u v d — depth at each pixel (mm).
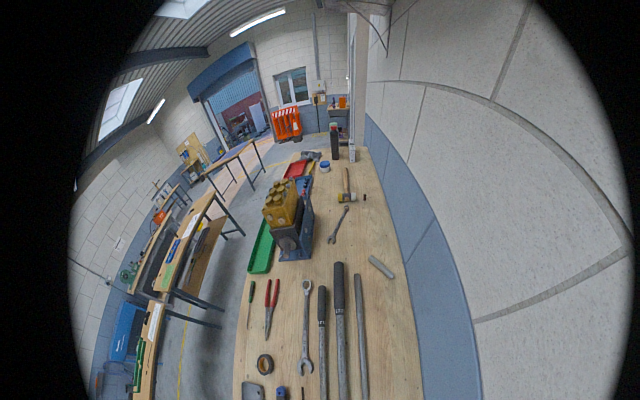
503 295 108
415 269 387
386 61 298
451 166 186
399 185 449
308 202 465
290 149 3088
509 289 99
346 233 527
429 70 142
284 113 2724
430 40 94
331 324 384
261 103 4606
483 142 104
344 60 1936
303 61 1808
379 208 593
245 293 414
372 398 295
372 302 413
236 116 4511
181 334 956
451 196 204
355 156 841
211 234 1146
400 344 358
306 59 1780
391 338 366
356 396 299
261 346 343
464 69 75
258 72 1656
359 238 517
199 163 2858
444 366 226
